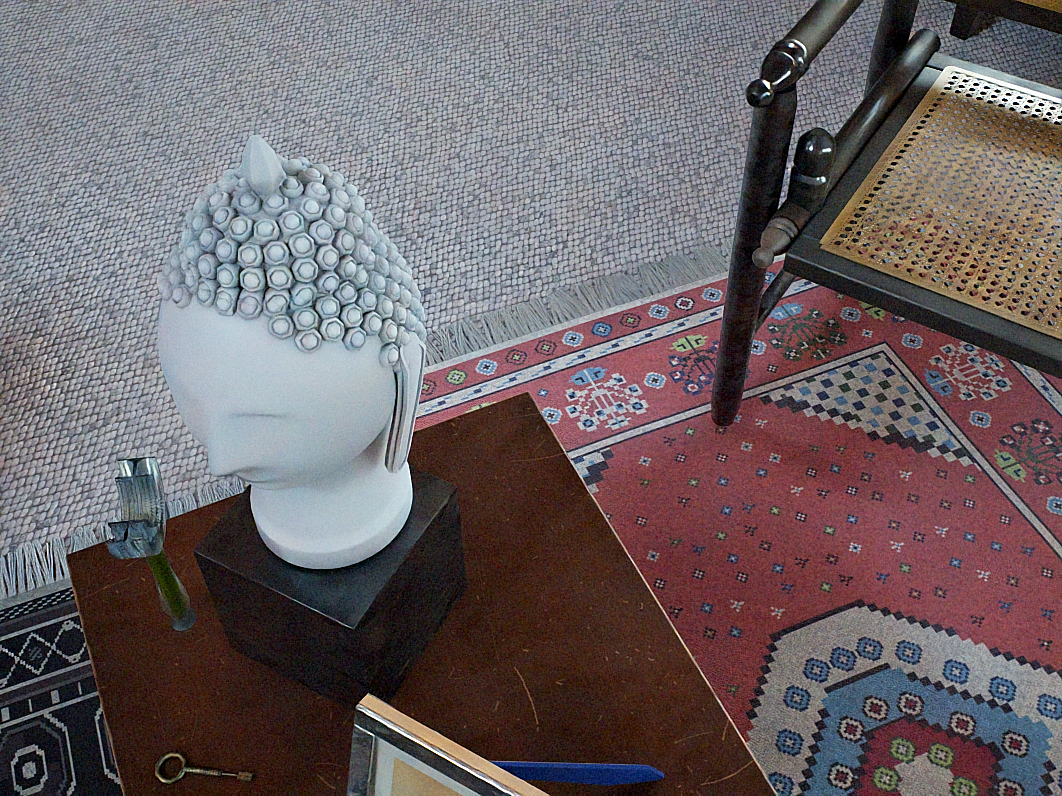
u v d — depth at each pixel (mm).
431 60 2138
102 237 1848
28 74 2139
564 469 1111
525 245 1813
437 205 1879
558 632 1000
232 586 901
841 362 1636
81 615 1022
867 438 1548
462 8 2247
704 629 1373
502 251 1806
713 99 2043
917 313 1208
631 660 982
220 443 725
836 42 2145
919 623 1371
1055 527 1452
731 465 1525
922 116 1402
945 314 1191
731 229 1826
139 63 2153
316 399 711
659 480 1512
